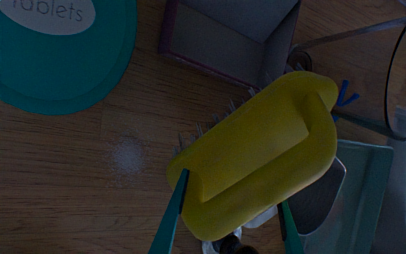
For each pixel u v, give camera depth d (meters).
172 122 0.273
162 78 0.260
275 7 0.254
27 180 0.225
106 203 0.259
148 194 0.277
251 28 0.276
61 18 0.162
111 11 0.174
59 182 0.236
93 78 0.177
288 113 0.191
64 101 0.172
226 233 0.166
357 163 0.426
